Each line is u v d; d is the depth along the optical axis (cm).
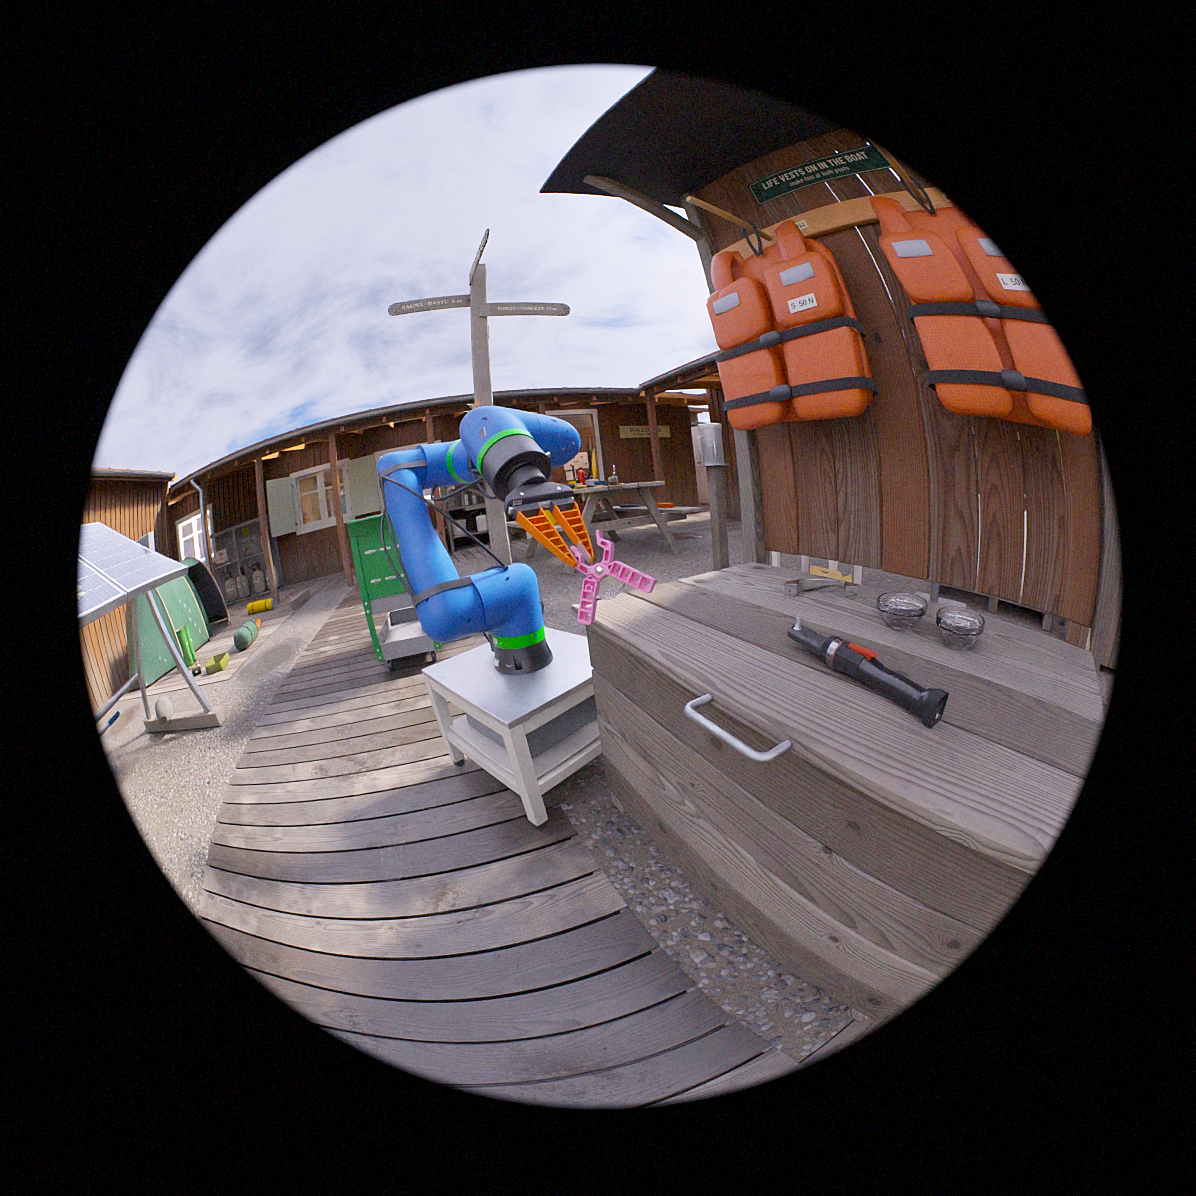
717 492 270.4
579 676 91.6
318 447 560.7
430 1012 26.3
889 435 58.3
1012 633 33.7
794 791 34.4
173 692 135.7
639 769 70.9
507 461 55.1
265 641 249.6
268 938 24.0
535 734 89.7
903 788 20.4
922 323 32.8
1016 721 18.7
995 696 24.3
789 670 43.0
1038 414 17.8
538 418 67.3
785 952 33.6
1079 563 18.7
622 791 82.3
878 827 23.7
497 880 66.7
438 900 58.8
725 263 66.1
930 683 32.1
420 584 81.2
